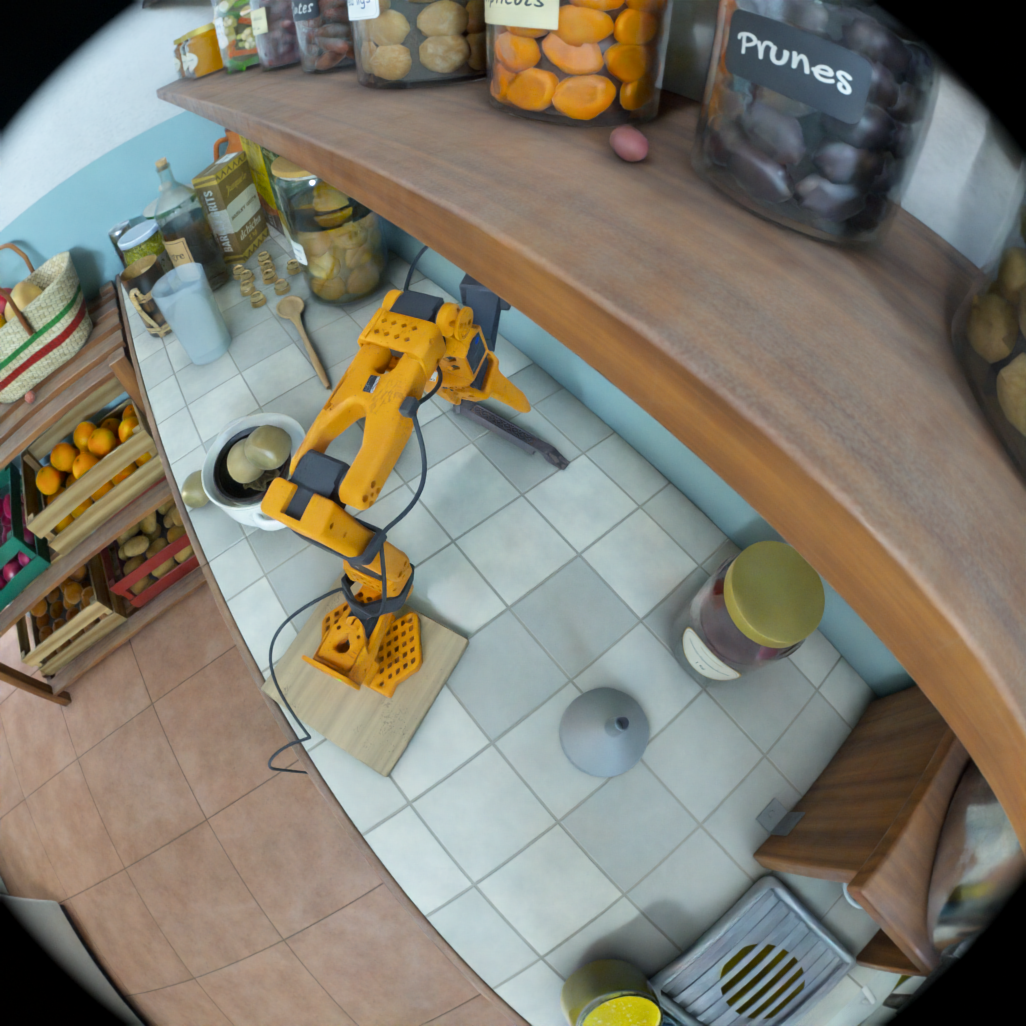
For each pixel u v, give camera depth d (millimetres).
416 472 612
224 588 532
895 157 127
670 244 152
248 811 1126
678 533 572
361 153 198
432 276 807
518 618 521
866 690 469
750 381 119
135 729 1208
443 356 367
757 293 140
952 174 166
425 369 326
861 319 138
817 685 477
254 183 872
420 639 489
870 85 96
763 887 358
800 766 434
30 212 616
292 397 677
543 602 530
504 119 223
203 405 675
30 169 531
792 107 126
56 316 694
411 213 187
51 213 668
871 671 462
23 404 736
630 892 382
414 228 193
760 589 375
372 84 289
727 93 146
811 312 137
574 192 171
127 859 992
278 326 761
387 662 467
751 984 309
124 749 1172
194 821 1092
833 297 144
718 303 136
